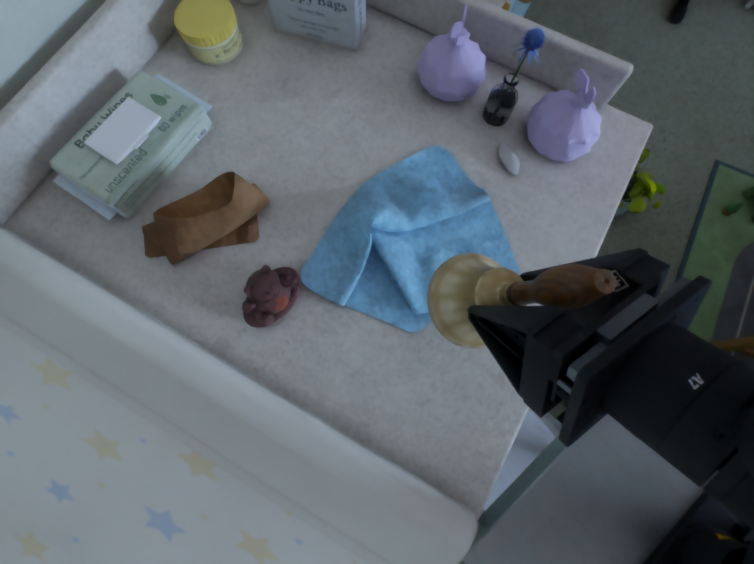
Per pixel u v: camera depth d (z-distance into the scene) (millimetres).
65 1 500
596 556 449
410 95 575
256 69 587
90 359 445
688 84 1656
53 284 438
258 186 537
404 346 482
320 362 477
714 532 434
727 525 449
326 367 476
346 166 545
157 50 594
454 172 540
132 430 436
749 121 1609
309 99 573
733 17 1747
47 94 489
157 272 506
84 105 536
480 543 453
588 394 210
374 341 484
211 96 575
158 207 529
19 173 505
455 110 569
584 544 452
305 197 533
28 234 519
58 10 498
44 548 407
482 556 449
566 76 549
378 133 559
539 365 231
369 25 609
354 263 496
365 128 561
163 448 431
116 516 414
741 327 1387
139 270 507
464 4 535
